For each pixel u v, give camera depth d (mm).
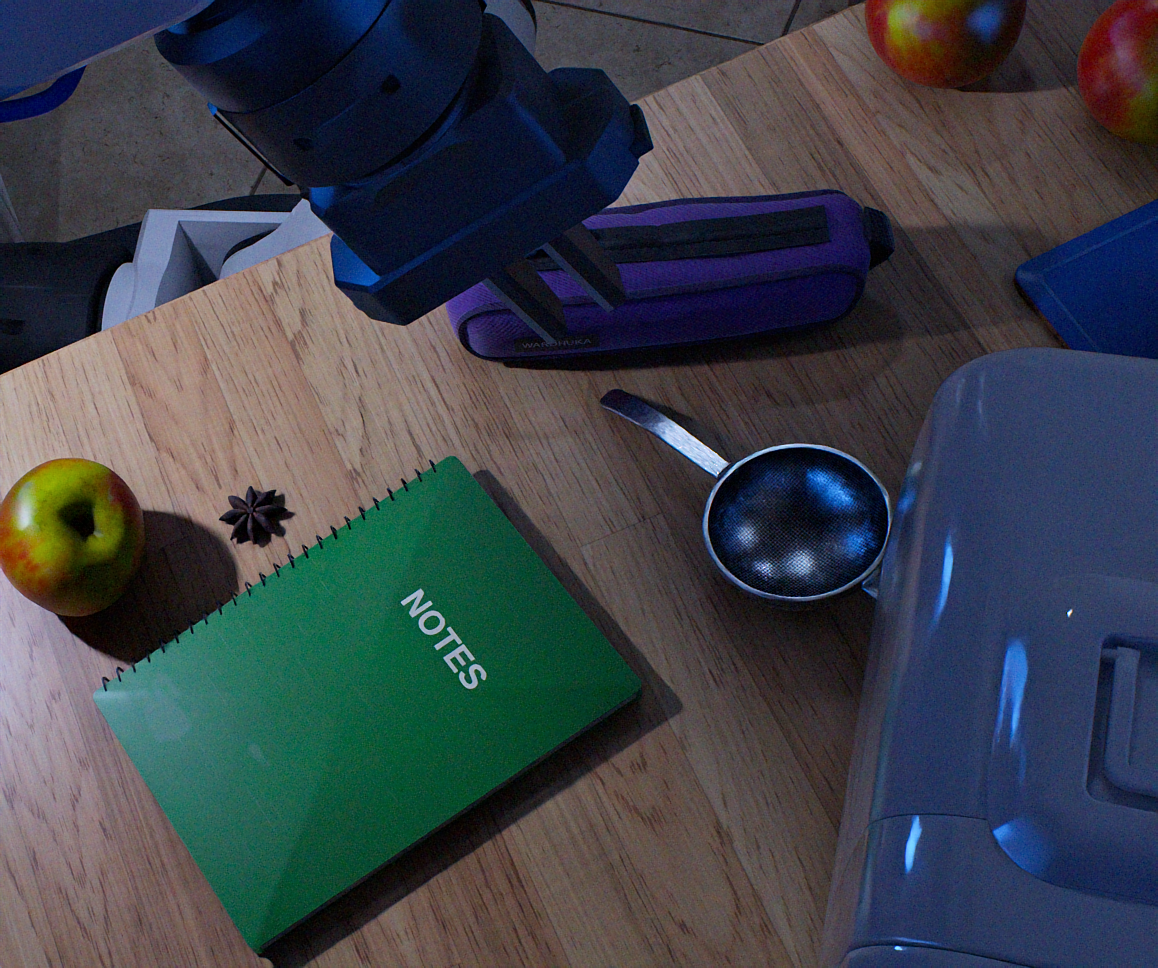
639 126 633
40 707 882
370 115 581
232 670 854
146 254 1508
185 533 904
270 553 888
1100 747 513
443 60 583
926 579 563
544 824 801
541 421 885
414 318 673
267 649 854
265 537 893
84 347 965
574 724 805
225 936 813
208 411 931
